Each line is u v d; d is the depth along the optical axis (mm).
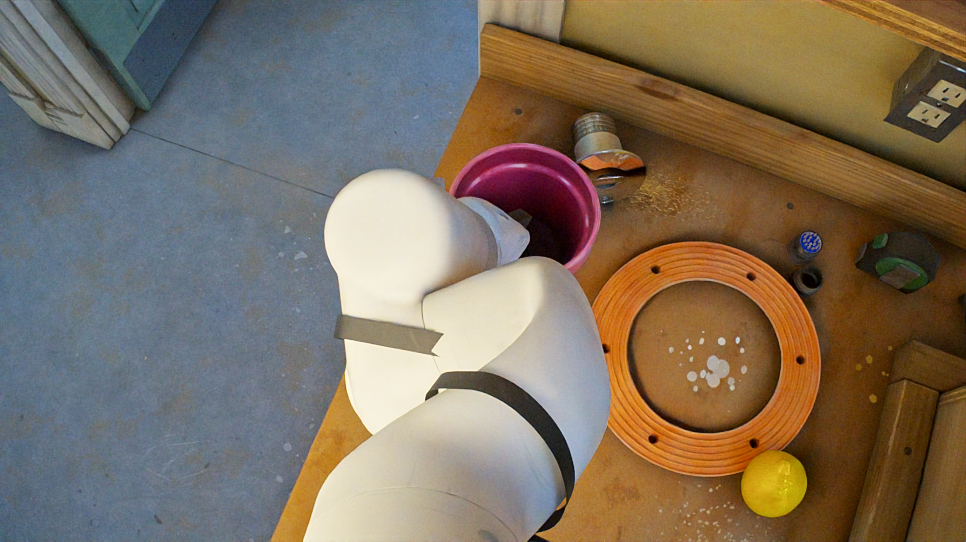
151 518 1590
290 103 1904
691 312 798
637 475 747
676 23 748
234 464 1625
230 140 1876
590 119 818
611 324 778
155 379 1689
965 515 596
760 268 790
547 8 779
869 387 766
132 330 1727
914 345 740
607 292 789
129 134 1894
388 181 413
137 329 1728
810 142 765
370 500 252
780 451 696
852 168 769
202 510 1594
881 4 355
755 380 773
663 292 806
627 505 738
